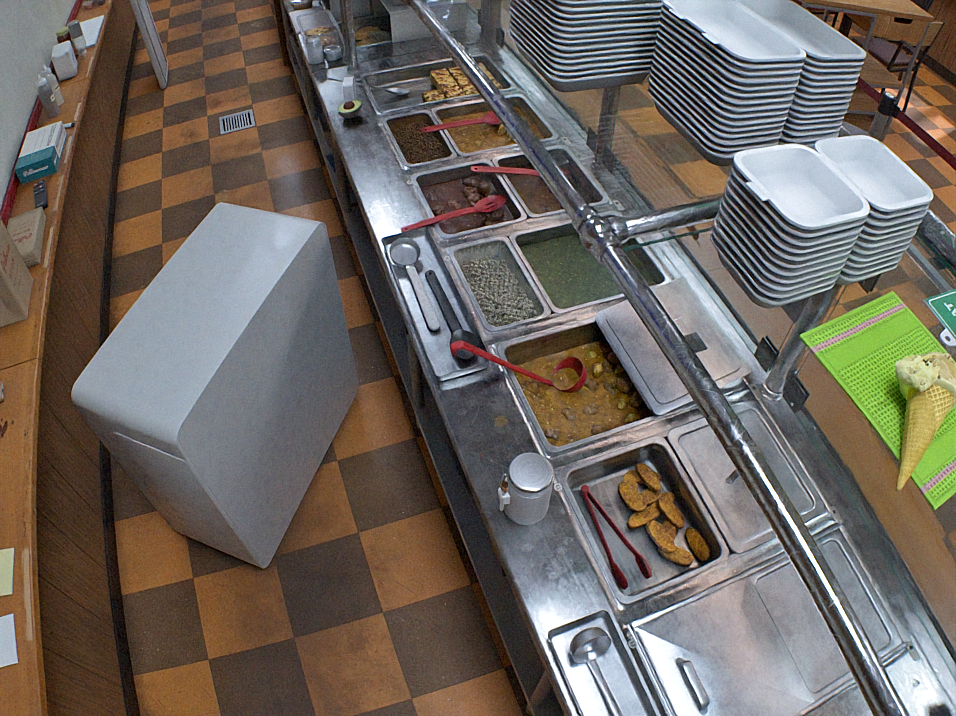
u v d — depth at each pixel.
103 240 3.052
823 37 0.964
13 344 1.550
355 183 1.999
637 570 1.319
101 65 3.527
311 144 3.699
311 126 3.822
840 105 0.962
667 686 1.100
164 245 3.177
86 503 2.042
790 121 0.980
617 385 1.602
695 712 1.065
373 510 2.315
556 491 1.367
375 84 2.477
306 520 2.284
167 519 2.098
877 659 0.518
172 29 4.938
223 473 1.735
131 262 3.104
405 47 2.590
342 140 2.149
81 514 1.968
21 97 2.155
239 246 1.864
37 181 2.015
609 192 1.980
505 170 2.031
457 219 1.952
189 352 1.621
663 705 1.089
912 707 1.033
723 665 1.118
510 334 1.627
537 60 1.141
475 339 1.587
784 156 0.781
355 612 2.083
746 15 0.951
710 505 1.335
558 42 1.056
